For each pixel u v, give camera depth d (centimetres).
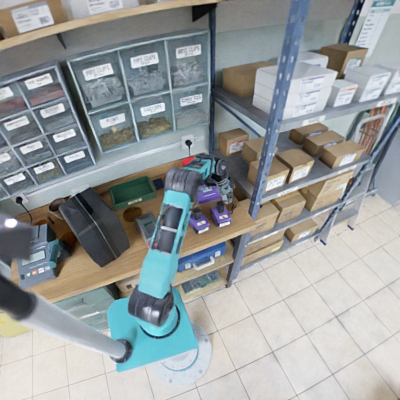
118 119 91.0
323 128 126.3
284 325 148.7
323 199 136.9
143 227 103.1
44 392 137.8
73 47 76.2
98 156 116.3
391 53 123.5
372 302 147.1
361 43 111.4
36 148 85.1
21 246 24.3
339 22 99.0
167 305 62.3
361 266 166.6
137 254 102.1
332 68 98.8
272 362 134.7
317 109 77.6
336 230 192.9
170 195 63.6
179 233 62.1
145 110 92.0
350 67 95.7
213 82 103.5
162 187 128.1
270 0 83.6
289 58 55.5
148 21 77.7
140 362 70.2
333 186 128.9
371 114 149.5
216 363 139.8
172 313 70.9
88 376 142.9
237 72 89.2
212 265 136.0
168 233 63.3
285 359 134.4
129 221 115.2
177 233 61.7
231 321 156.9
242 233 105.9
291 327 146.9
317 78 66.9
